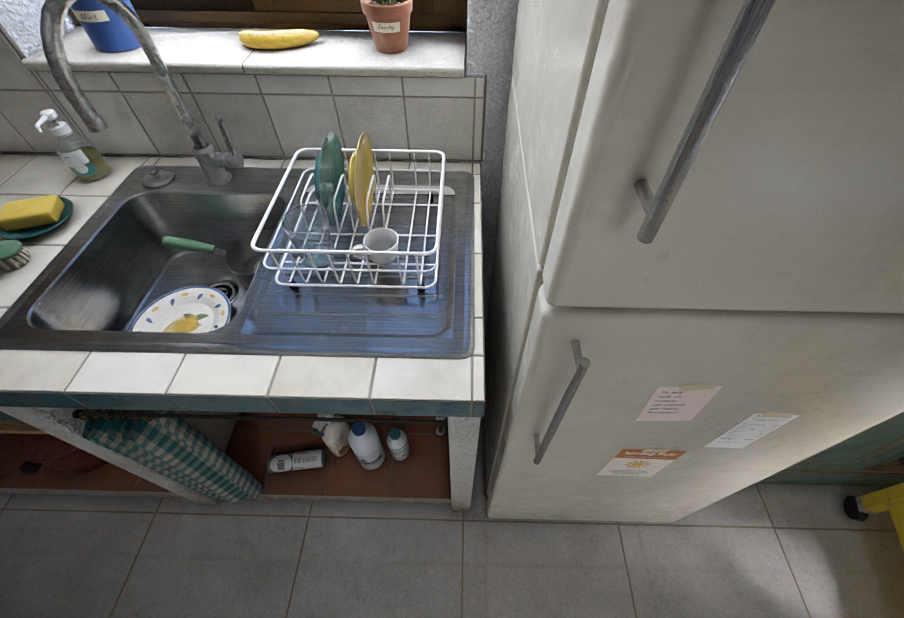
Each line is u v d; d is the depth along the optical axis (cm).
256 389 62.4
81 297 80.4
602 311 45.1
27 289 73.9
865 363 51.0
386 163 100.4
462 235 84.0
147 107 91.9
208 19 94.5
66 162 90.8
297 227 82.3
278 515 133.1
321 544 127.9
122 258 89.7
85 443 89.2
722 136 28.1
